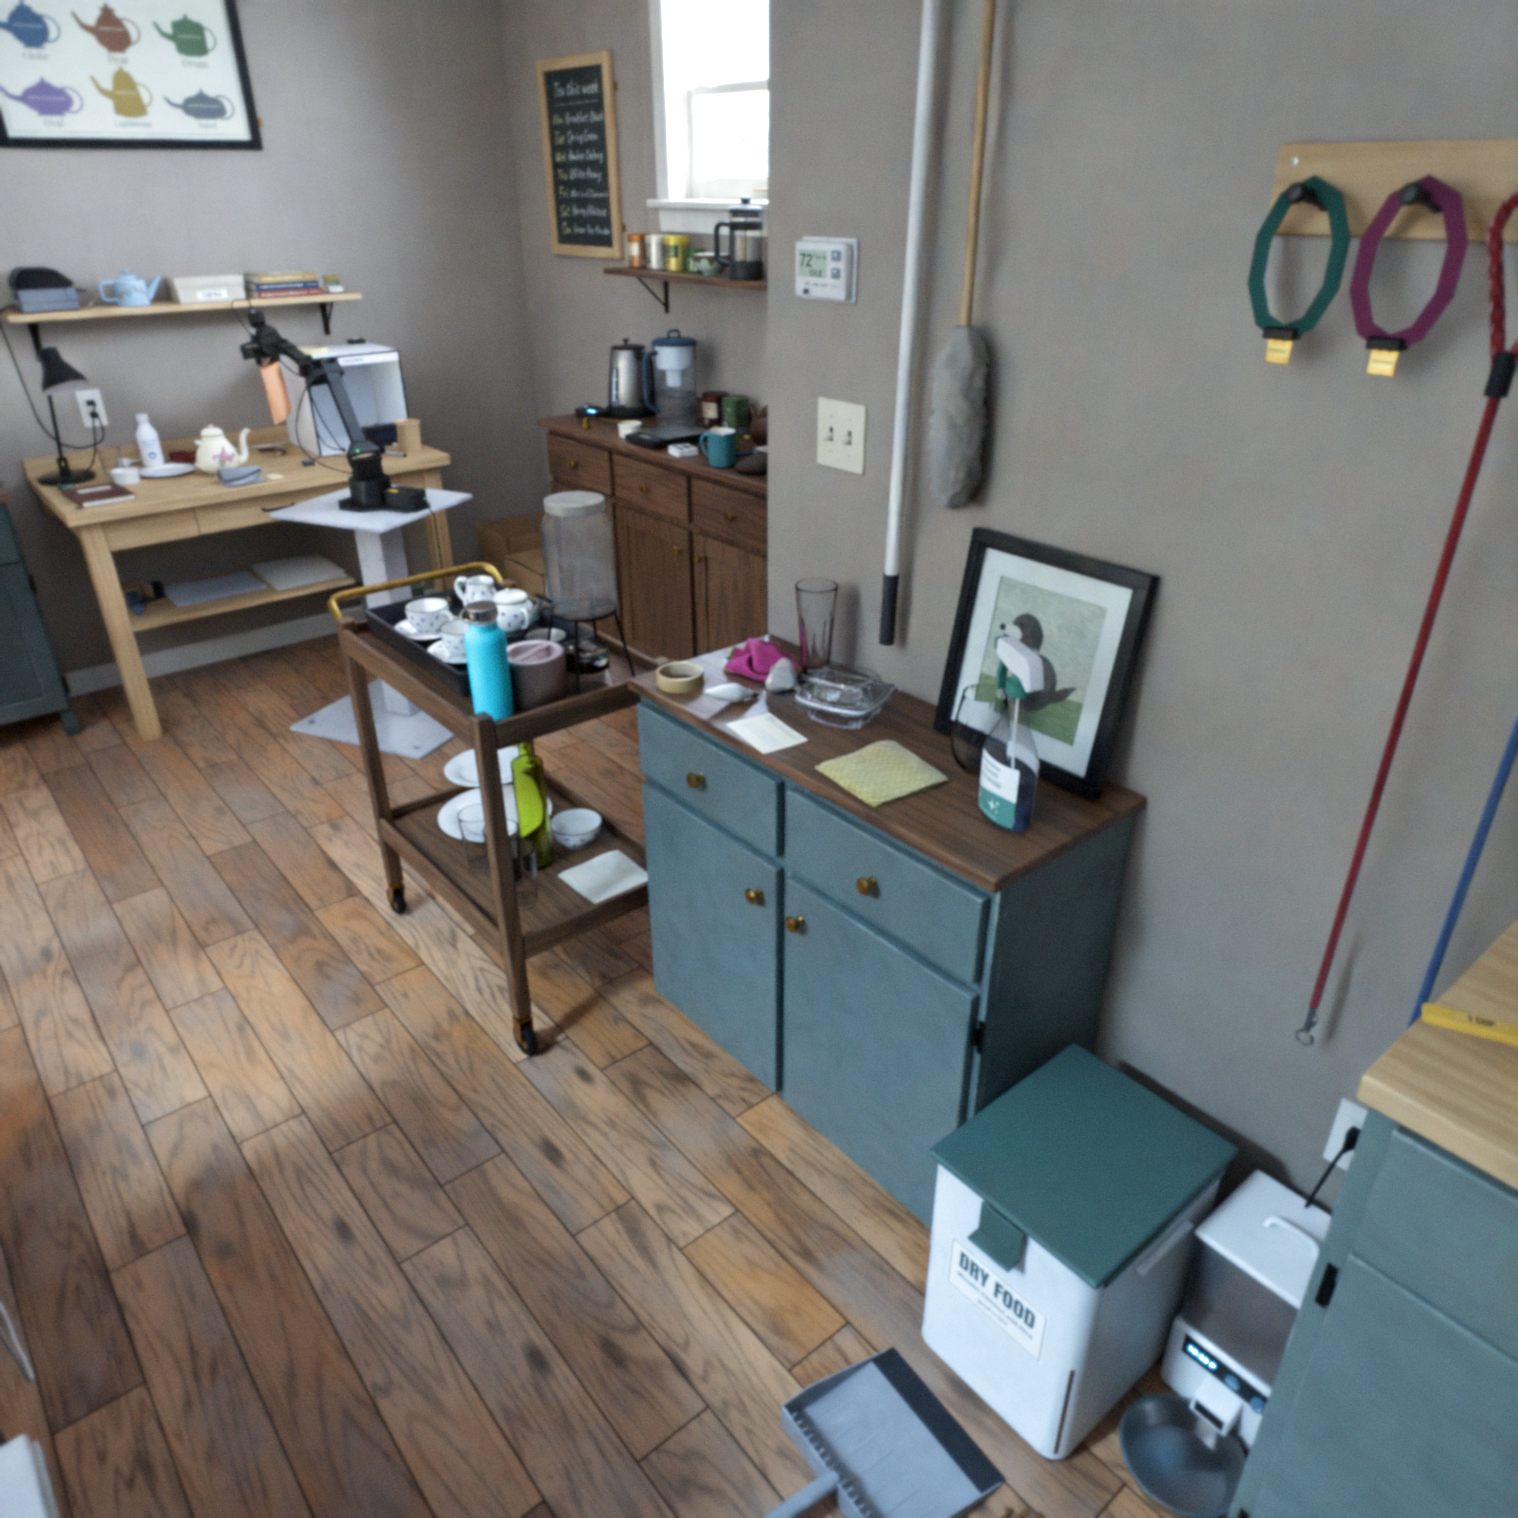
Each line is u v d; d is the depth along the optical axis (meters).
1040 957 1.617
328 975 2.527
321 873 2.898
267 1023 2.384
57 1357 1.711
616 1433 1.605
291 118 3.705
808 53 1.705
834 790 1.654
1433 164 1.111
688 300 3.673
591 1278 1.828
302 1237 1.902
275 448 3.832
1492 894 1.299
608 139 3.703
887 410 1.803
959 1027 1.592
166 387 3.754
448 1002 2.442
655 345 3.532
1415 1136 0.984
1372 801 1.311
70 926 2.698
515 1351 1.715
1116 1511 1.506
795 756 1.752
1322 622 1.357
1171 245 1.359
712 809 1.940
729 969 2.069
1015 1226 1.442
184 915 2.736
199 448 3.548
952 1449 1.573
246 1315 1.772
